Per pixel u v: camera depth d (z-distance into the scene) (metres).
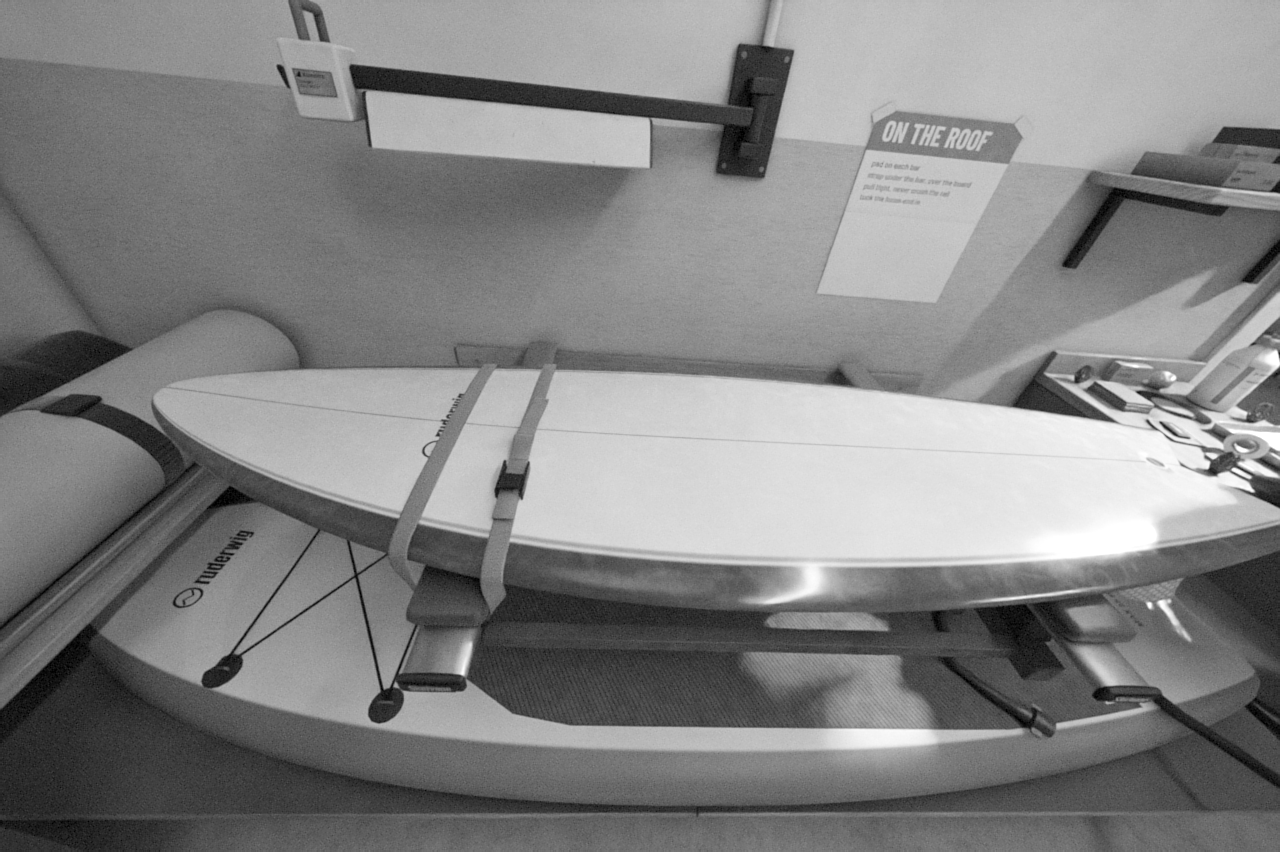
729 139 0.829
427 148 0.677
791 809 0.813
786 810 0.812
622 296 1.024
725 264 0.983
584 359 1.110
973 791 0.860
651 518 0.545
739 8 0.727
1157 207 0.927
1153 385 1.129
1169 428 0.953
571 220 0.921
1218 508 0.649
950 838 1.012
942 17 0.739
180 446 0.543
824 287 1.017
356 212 0.904
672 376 0.845
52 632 0.606
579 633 0.581
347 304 1.023
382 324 1.055
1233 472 0.851
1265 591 0.752
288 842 0.915
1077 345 1.125
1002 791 0.864
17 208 0.888
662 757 0.768
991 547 0.558
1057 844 1.020
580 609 0.965
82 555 0.664
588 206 0.905
